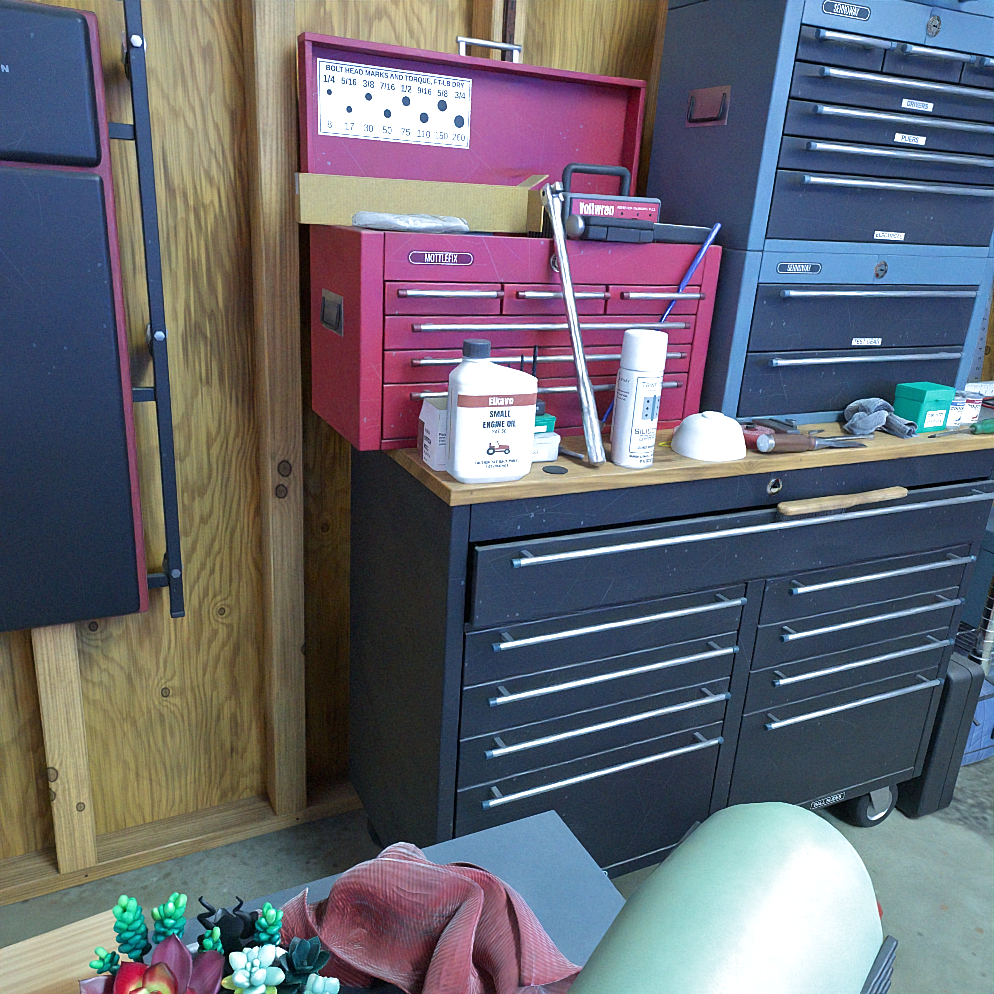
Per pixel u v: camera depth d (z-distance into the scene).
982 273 1.711
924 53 1.435
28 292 1.278
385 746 1.540
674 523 1.334
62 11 1.184
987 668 1.975
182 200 1.464
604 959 0.302
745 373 1.524
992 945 1.695
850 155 1.471
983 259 1.699
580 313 1.378
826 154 1.447
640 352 1.235
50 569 1.416
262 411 1.585
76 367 1.337
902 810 2.054
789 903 0.304
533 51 1.649
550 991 0.583
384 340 1.248
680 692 1.493
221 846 1.805
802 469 1.449
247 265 1.542
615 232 1.335
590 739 1.431
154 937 0.458
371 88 1.428
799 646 1.597
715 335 1.526
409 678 1.390
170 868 1.742
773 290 1.491
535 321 1.346
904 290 1.632
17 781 1.659
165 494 1.488
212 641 1.743
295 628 1.716
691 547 1.363
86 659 1.642
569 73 1.530
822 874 0.315
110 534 1.440
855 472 1.511
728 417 1.401
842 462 1.471
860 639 1.672
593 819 1.497
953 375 1.773
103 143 1.267
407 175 1.497
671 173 1.593
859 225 1.530
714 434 1.351
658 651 1.436
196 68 1.413
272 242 1.463
